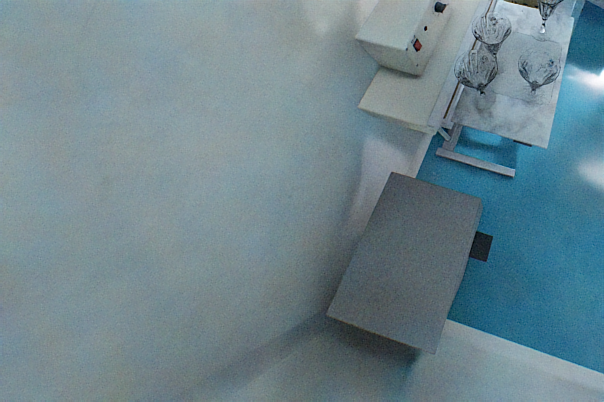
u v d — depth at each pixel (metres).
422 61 0.698
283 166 0.627
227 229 0.535
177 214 0.447
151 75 0.376
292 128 0.625
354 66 0.779
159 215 0.424
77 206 0.341
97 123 0.340
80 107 0.324
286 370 0.700
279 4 0.525
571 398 0.930
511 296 1.166
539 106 0.690
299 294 0.791
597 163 1.435
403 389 0.752
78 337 0.370
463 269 1.067
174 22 0.386
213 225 0.507
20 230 0.305
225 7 0.441
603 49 1.768
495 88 0.708
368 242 0.800
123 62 0.348
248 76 0.502
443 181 1.367
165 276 0.452
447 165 1.403
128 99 0.361
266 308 0.683
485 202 1.330
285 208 0.663
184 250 0.470
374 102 0.679
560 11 1.676
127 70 0.353
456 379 0.854
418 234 0.814
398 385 0.761
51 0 0.288
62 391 0.368
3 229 0.294
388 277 0.764
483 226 1.283
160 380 0.484
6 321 0.311
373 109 0.670
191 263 0.486
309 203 0.739
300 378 0.689
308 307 0.848
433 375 0.841
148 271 0.428
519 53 0.760
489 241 1.208
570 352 1.091
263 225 0.614
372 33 0.608
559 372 1.051
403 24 0.622
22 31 0.277
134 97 0.366
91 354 0.387
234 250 0.560
